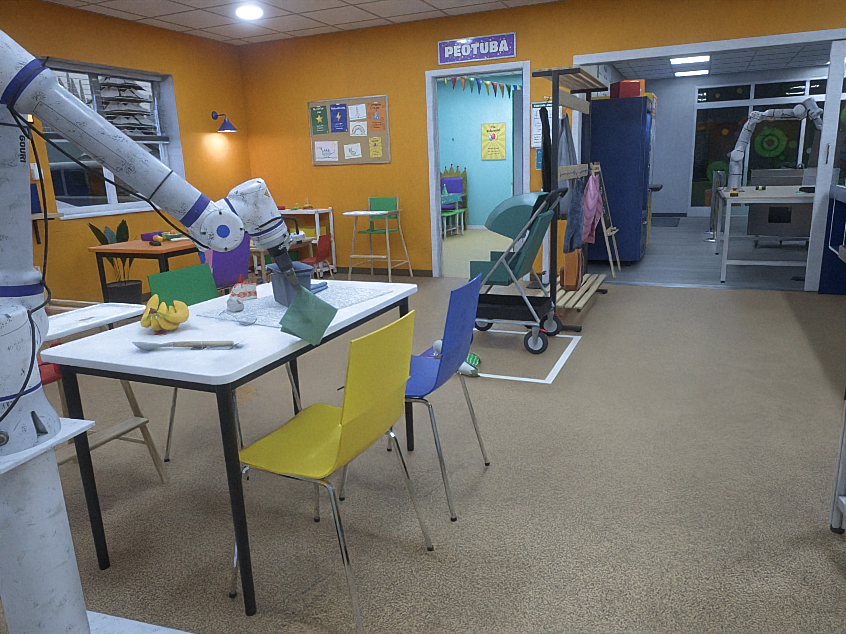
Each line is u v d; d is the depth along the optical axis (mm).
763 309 4899
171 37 6234
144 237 4648
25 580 1359
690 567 1887
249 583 1729
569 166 4691
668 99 11834
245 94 7233
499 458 2623
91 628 1712
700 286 5811
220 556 2030
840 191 4750
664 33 5389
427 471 2536
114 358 1707
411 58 6340
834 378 3381
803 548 1956
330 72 6736
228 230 1448
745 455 2567
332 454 1746
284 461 1705
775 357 3759
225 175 7065
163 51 6153
